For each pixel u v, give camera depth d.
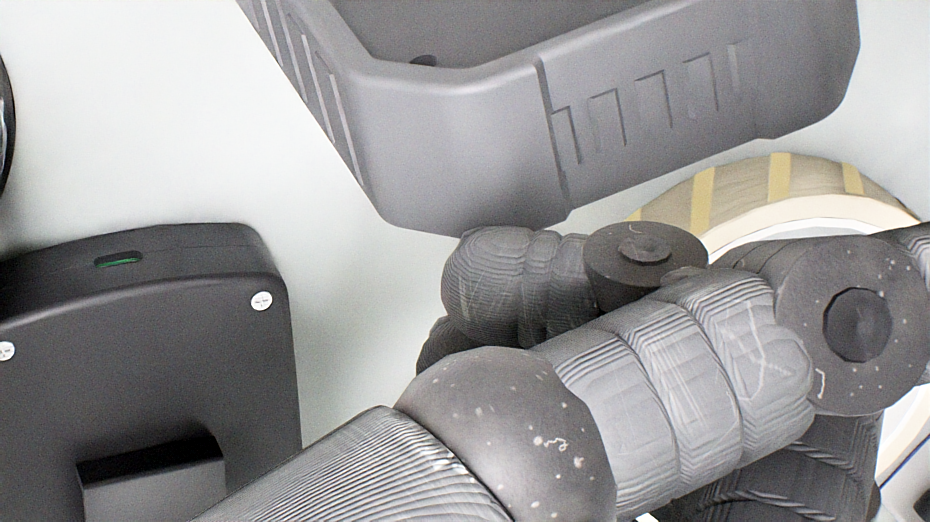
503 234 0.244
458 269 0.243
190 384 0.405
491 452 0.182
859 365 0.193
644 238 0.241
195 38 0.396
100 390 0.400
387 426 0.185
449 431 0.184
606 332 0.192
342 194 0.422
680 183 0.443
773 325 0.191
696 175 0.442
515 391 0.185
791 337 0.191
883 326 0.193
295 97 0.408
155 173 0.409
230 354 0.404
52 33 0.388
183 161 0.409
